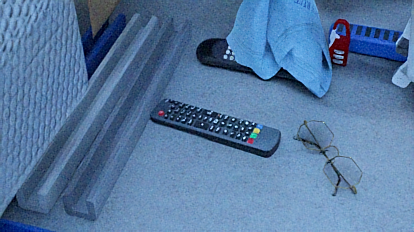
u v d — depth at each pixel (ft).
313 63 3.273
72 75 3.514
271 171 3.052
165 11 3.999
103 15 2.589
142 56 3.621
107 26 3.830
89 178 2.972
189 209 2.897
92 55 3.499
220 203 2.919
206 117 3.229
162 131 3.252
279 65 3.321
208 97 3.429
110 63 3.494
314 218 2.852
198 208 2.901
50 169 3.029
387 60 3.629
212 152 3.144
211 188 2.983
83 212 2.846
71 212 2.864
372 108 3.351
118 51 3.567
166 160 3.111
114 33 3.684
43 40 2.063
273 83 3.502
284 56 3.325
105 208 2.908
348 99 3.403
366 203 2.908
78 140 3.048
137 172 3.059
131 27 3.686
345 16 3.936
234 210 2.890
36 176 2.939
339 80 3.513
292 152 3.137
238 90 3.466
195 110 3.284
